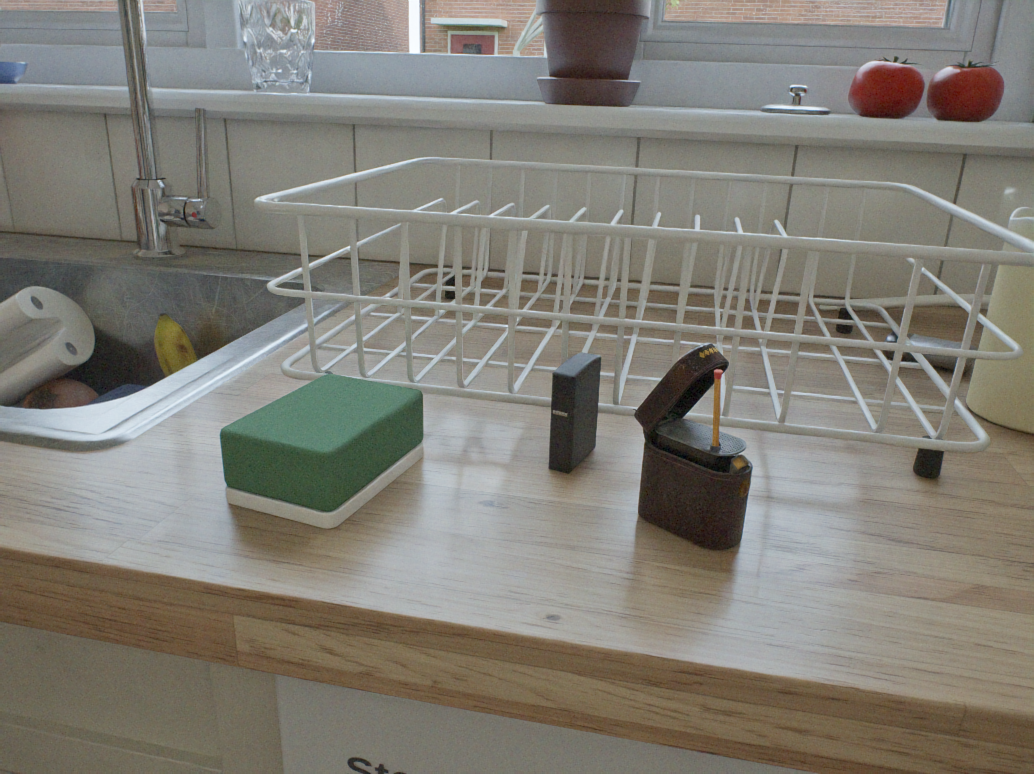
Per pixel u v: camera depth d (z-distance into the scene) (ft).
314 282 2.595
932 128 2.347
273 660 1.079
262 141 2.883
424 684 1.038
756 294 2.161
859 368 1.980
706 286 2.741
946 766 0.917
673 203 2.659
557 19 2.572
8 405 2.630
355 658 1.048
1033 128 2.304
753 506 1.304
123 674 1.378
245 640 1.078
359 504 1.252
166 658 1.342
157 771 1.406
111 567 1.086
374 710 1.155
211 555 1.120
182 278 2.706
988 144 2.324
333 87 3.212
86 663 1.388
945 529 1.254
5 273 2.847
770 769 1.046
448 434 1.530
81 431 1.469
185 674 1.346
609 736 1.085
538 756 1.120
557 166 2.337
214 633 1.085
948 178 2.461
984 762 0.905
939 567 1.152
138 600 1.094
